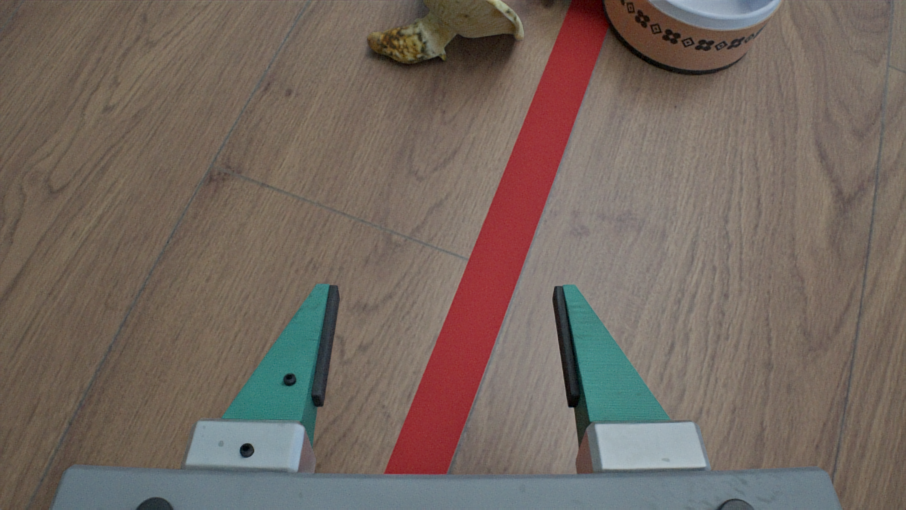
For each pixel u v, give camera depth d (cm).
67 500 9.3
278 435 11.6
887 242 25.7
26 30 28.0
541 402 22.9
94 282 23.9
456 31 26.7
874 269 25.2
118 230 24.7
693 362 23.6
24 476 21.3
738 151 26.9
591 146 26.7
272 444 11.5
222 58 27.7
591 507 9.4
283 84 27.3
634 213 25.7
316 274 24.3
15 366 22.6
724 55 27.0
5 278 23.8
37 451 21.6
